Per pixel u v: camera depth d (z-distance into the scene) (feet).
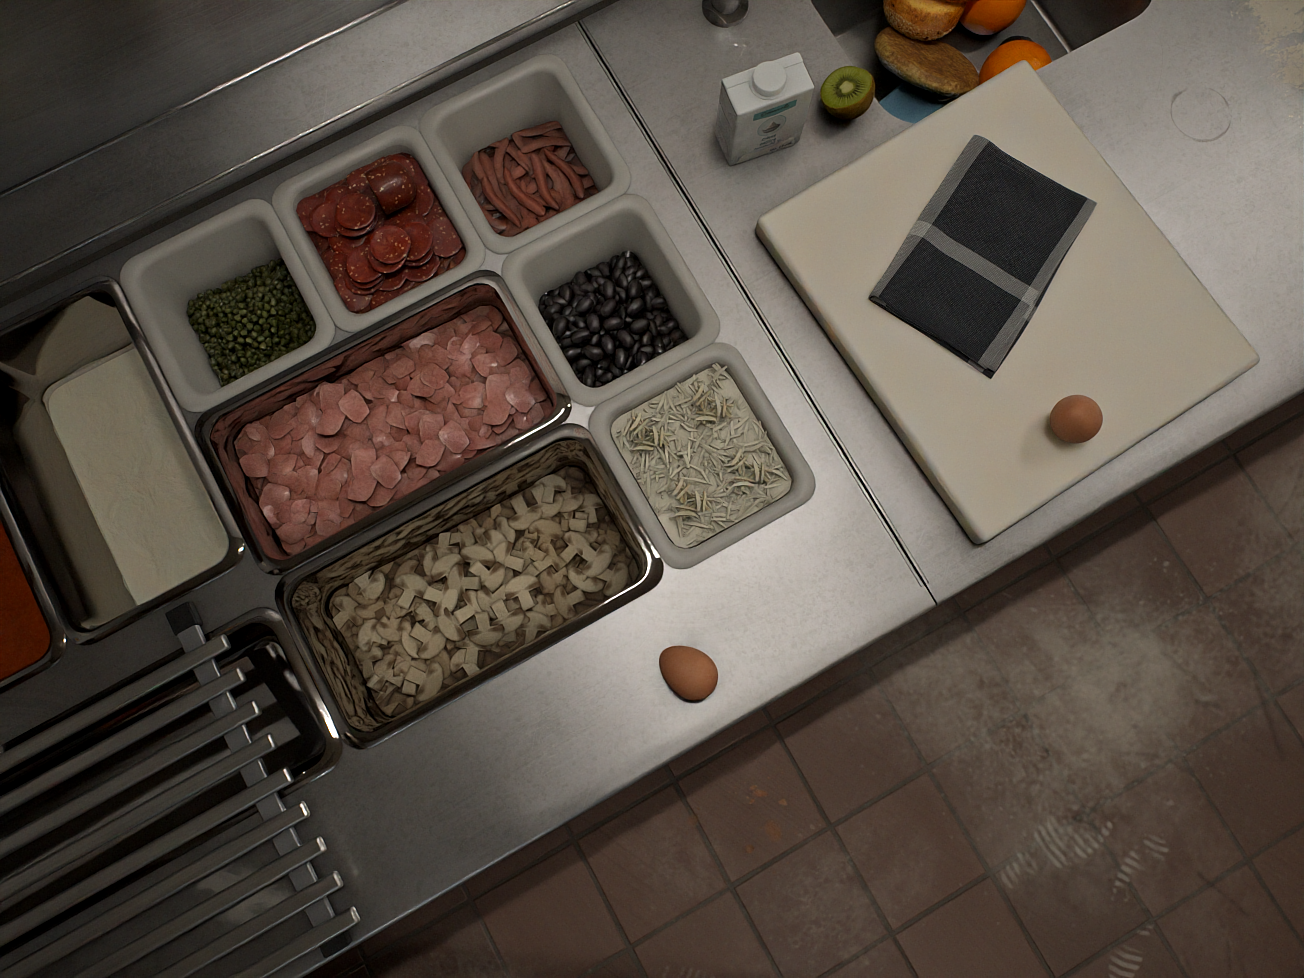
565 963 5.346
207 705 2.856
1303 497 5.846
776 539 2.820
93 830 2.789
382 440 2.982
